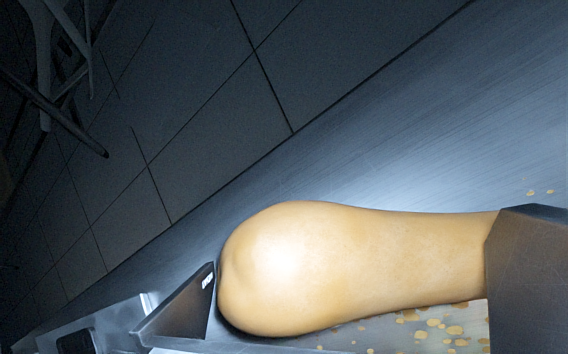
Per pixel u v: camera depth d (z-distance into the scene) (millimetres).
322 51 557
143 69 850
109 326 211
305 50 575
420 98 88
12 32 1303
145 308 180
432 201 90
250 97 664
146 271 186
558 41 70
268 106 642
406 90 89
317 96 577
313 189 112
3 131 1570
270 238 78
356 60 526
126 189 1006
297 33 579
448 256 67
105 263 1179
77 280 1358
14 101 1419
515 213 53
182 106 790
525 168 77
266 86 637
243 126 689
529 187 77
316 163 110
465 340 91
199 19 703
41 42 880
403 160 93
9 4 1273
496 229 58
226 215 140
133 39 856
